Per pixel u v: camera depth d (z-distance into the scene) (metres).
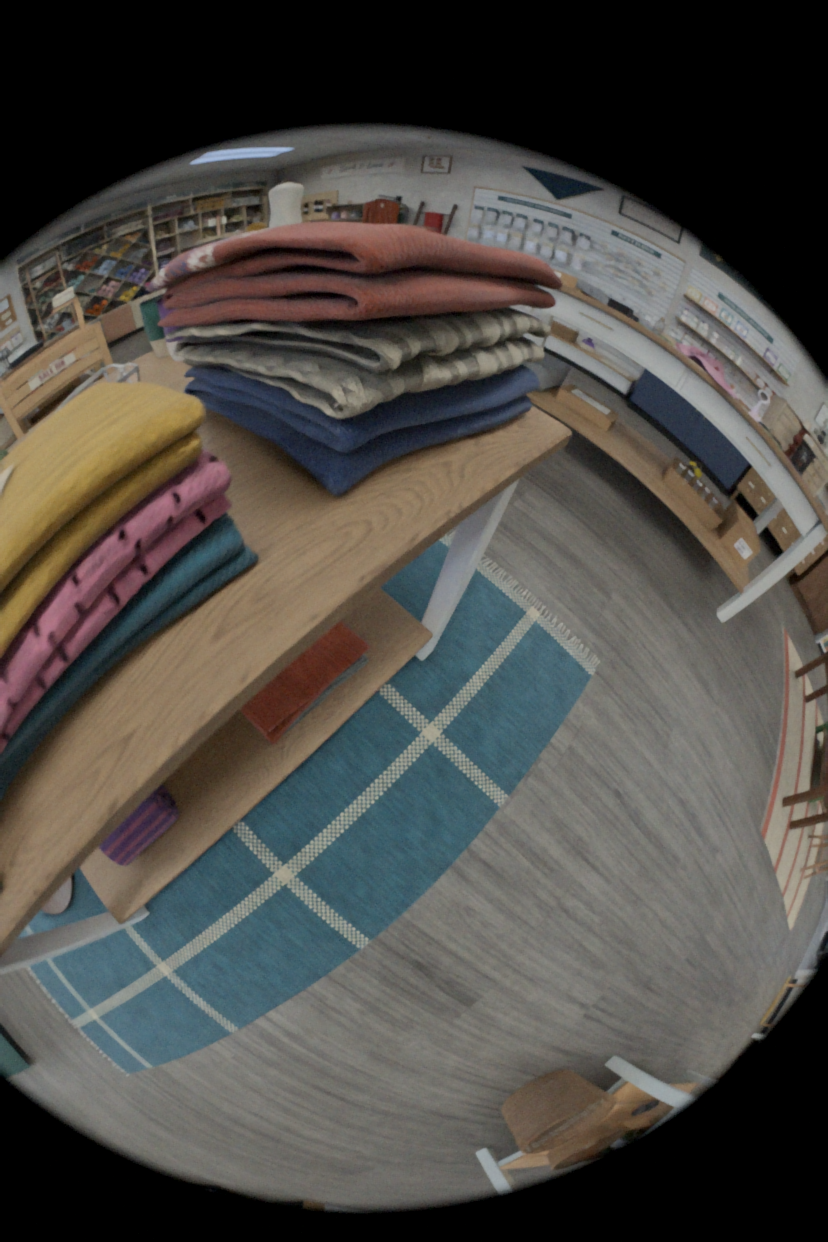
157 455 0.127
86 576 0.131
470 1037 0.577
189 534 0.177
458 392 0.229
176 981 0.605
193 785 0.672
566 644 1.010
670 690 0.982
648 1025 0.477
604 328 0.673
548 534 1.177
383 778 0.855
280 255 0.086
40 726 0.161
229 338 0.174
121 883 0.572
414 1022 0.608
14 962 0.187
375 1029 0.597
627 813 0.831
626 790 0.856
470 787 0.853
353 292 0.094
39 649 0.123
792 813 0.753
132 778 0.172
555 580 1.100
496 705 0.932
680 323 0.923
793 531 1.149
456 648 0.984
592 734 0.917
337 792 0.838
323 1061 0.538
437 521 0.245
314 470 0.228
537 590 1.079
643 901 0.719
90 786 0.167
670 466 1.039
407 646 0.802
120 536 0.146
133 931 0.648
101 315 1.841
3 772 0.147
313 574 0.222
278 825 0.801
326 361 0.171
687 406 1.421
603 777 0.871
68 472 0.099
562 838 0.810
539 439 0.304
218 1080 0.451
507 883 0.768
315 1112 0.419
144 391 0.124
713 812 0.814
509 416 0.283
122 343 2.372
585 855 0.790
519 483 1.273
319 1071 0.518
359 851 0.789
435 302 0.111
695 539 1.331
